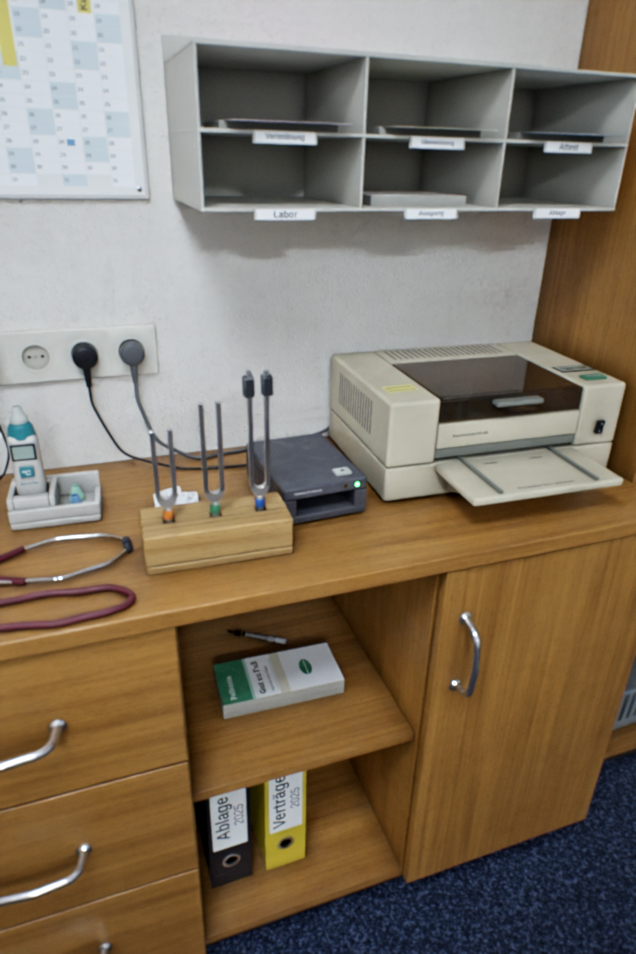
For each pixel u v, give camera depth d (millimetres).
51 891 836
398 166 1070
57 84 866
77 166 914
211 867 1141
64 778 821
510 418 1003
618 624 1079
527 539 922
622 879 1301
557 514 989
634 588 1052
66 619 729
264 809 1128
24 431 879
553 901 1260
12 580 791
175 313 1053
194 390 1119
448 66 839
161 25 884
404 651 1060
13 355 988
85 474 976
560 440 1054
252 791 1221
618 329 1092
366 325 1176
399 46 997
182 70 781
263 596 797
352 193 861
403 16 981
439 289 1195
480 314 1247
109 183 936
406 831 1162
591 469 990
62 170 910
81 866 861
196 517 846
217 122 773
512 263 1223
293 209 816
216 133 810
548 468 990
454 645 962
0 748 769
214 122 789
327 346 1168
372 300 1159
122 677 785
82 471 1081
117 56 875
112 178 934
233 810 1098
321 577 828
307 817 1297
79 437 1086
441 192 1035
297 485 919
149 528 818
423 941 1190
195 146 767
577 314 1178
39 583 802
